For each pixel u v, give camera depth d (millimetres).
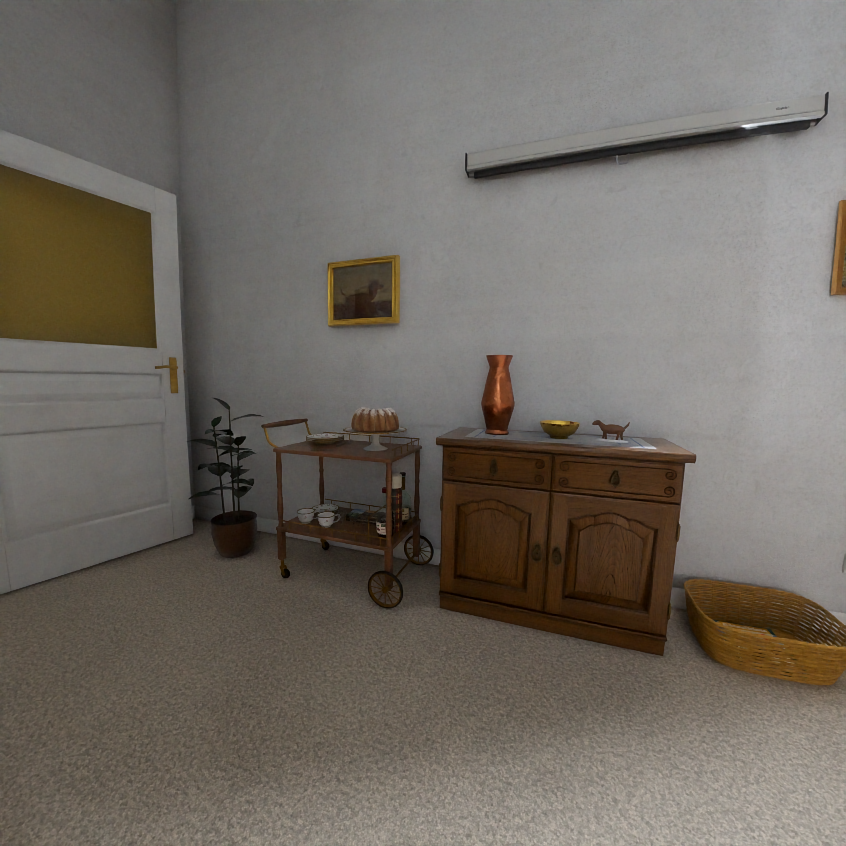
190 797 840
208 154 2273
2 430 1578
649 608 1311
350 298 1999
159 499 2151
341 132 1953
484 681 1213
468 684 1200
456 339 1855
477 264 1782
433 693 1163
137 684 1162
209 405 2474
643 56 1464
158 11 2153
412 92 1802
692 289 1495
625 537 1315
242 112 2156
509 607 1490
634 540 1306
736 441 1495
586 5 1511
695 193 1456
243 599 1651
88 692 1121
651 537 1293
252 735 1005
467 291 1812
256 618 1520
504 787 882
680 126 1389
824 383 1377
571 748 981
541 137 1628
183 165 2351
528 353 1744
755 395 1458
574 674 1244
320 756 953
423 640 1409
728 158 1406
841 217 1289
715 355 1491
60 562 1777
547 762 943
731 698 1135
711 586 1539
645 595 1318
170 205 2076
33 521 1687
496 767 931
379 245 1944
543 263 1681
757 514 1494
